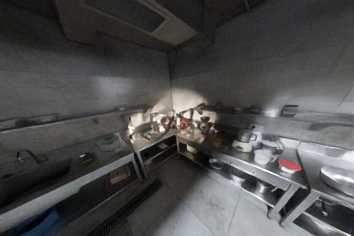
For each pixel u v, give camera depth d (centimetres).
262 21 93.9
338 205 73.7
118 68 140.9
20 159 84.8
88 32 93.5
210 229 92.5
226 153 106.8
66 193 83.8
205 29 88.3
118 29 115.3
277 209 87.9
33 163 105.1
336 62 75.3
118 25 108.8
